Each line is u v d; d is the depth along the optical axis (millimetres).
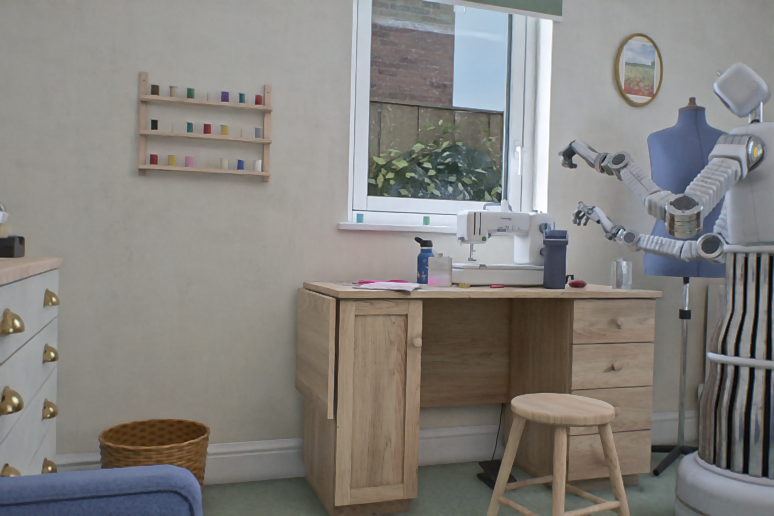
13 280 1132
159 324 2449
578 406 1956
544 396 2072
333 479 2180
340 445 2163
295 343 2616
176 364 2472
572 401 2019
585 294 2431
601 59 3044
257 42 2537
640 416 2551
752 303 2016
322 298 2218
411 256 2766
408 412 2238
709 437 2063
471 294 2280
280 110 2573
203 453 2219
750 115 2100
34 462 1456
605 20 3045
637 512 2345
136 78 2401
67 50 2325
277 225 2581
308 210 2619
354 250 2685
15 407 1105
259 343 2570
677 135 2792
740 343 2006
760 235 1991
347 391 2166
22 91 2283
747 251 2019
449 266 2454
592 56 3027
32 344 1403
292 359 2614
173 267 2460
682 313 2858
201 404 2506
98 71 2359
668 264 2777
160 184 2437
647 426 2563
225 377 2532
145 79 2398
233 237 2528
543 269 2595
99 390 2388
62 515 787
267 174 2503
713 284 3236
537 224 2596
